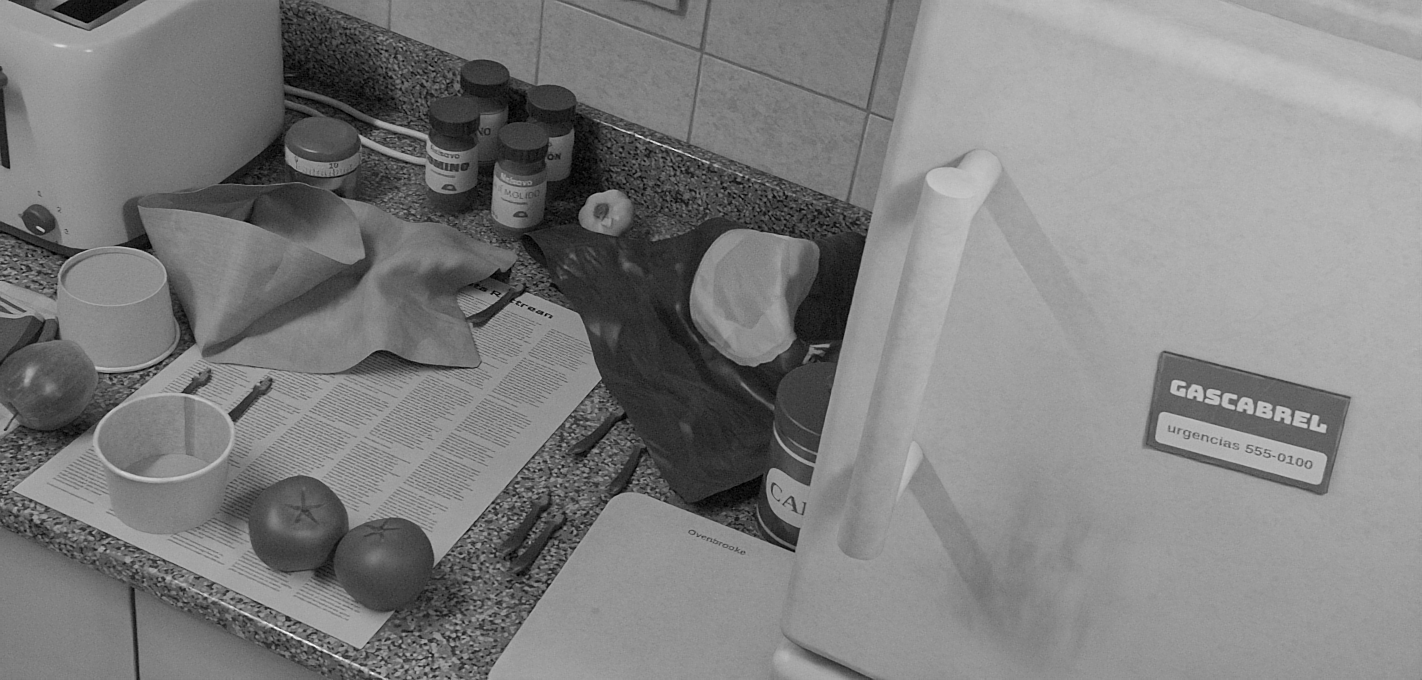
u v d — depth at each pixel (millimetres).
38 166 1473
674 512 1360
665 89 1639
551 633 1255
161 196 1488
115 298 1413
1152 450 835
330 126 1611
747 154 1637
